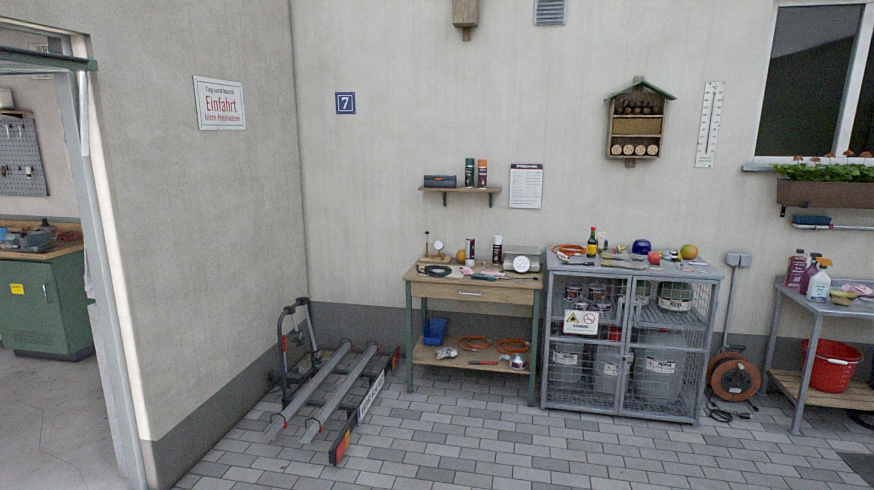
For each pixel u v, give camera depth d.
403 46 3.230
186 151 2.400
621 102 3.042
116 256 2.087
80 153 1.947
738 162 3.006
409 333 3.168
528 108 3.170
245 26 2.826
